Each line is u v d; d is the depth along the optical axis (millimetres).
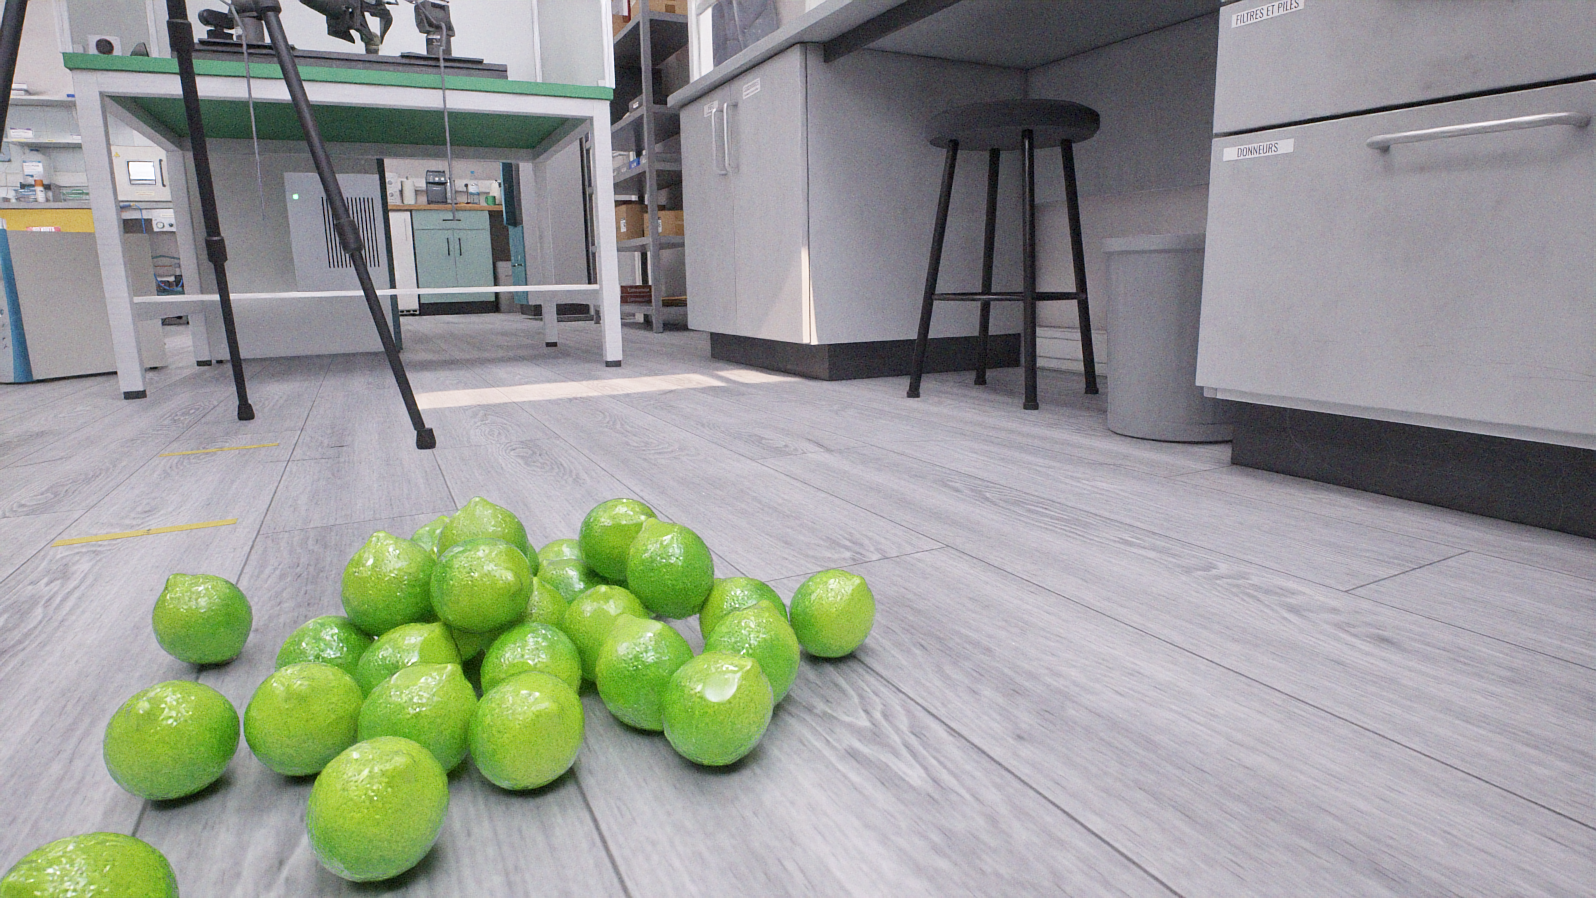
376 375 2332
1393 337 816
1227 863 343
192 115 1340
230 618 531
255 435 1406
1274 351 930
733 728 399
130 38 2328
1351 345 854
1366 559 705
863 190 1944
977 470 1060
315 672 407
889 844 362
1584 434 702
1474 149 735
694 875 344
